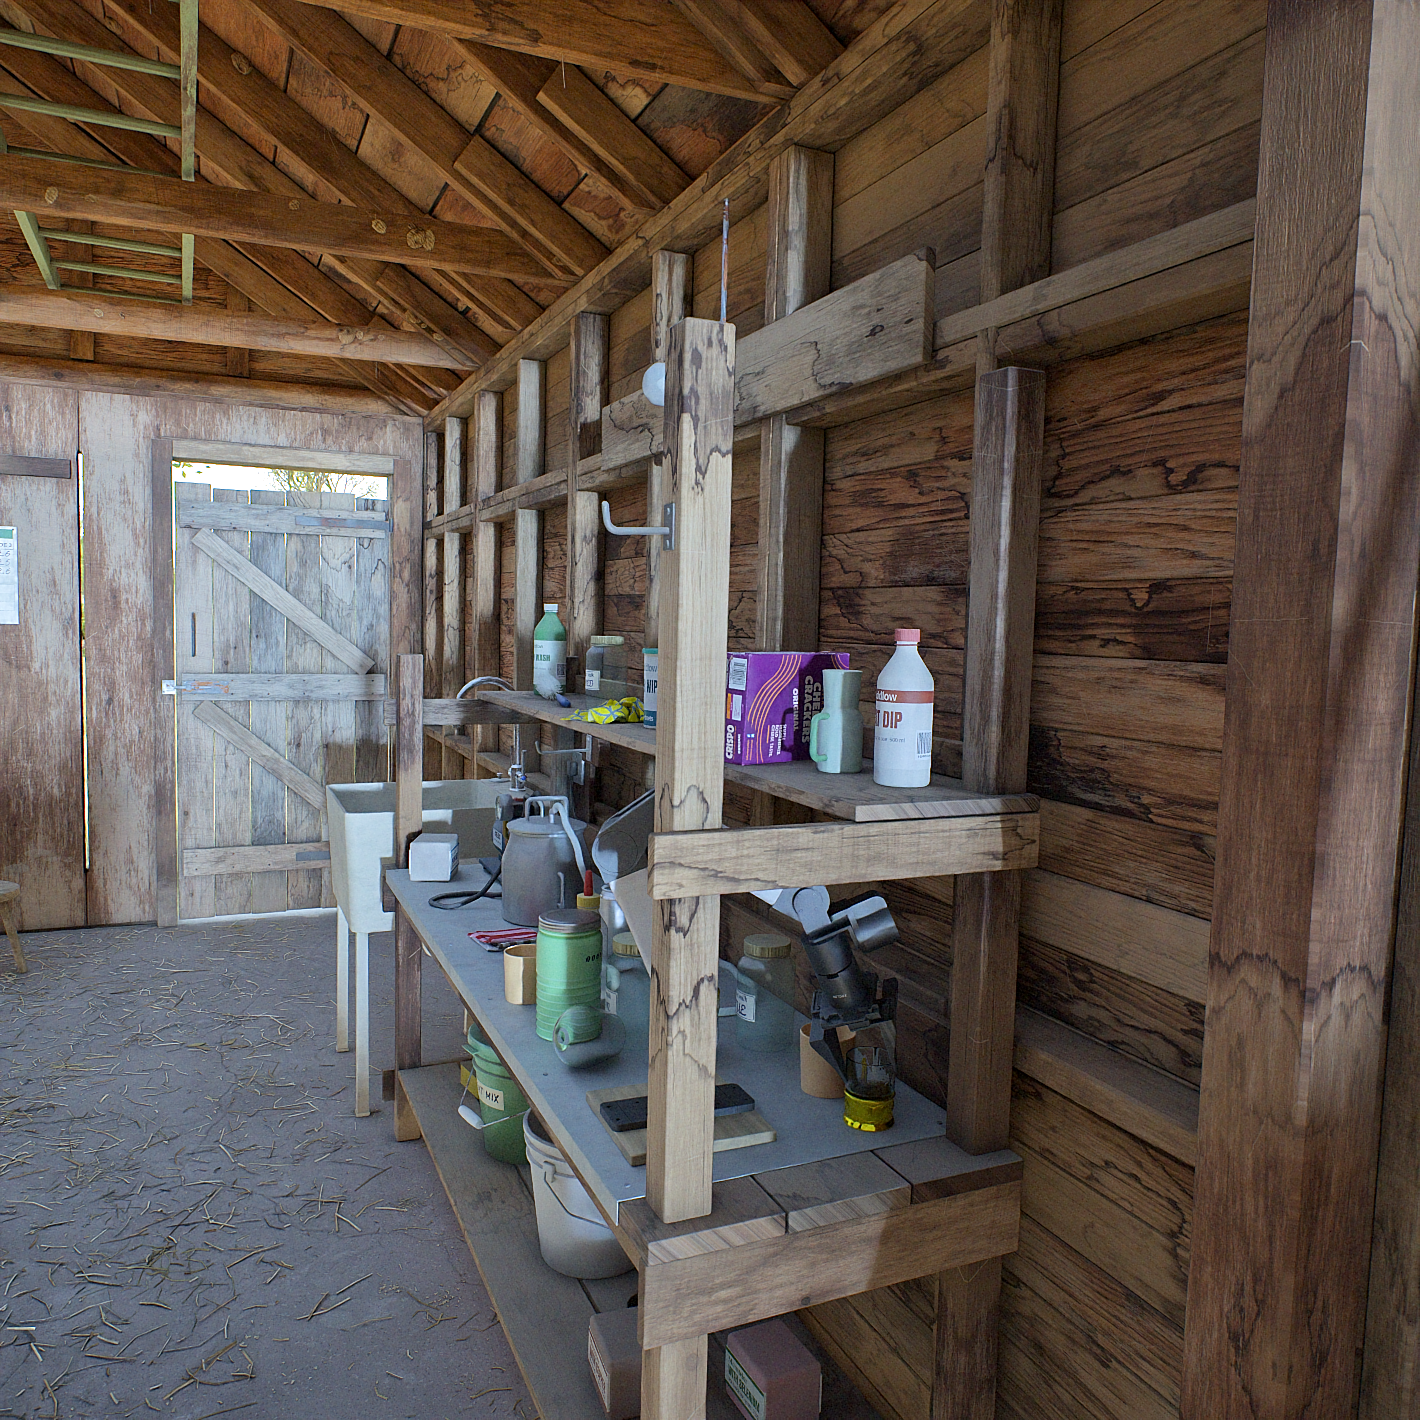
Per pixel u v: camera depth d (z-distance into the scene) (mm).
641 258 2620
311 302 4486
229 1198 2644
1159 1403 1332
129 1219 2541
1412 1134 959
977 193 1629
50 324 3597
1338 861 936
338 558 5080
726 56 1905
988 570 1364
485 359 4088
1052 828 1496
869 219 1894
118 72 3582
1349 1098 968
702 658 1189
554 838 2383
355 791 3535
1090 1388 1436
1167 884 1318
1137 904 1358
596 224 2931
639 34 1845
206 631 4876
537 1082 1586
